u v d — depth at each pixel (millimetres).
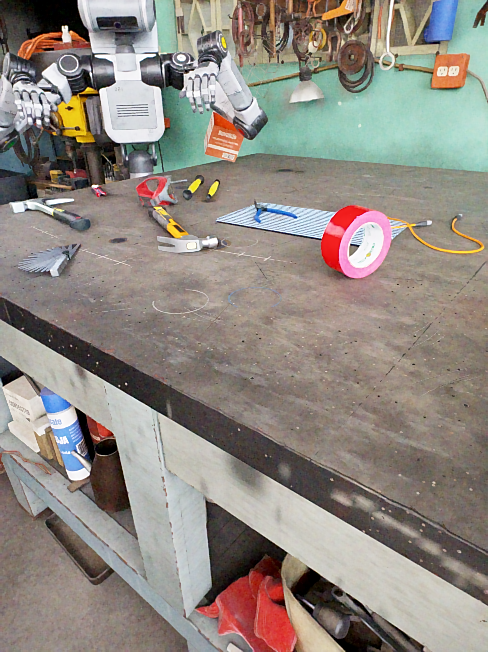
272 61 2023
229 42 2184
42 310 704
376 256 785
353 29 1705
